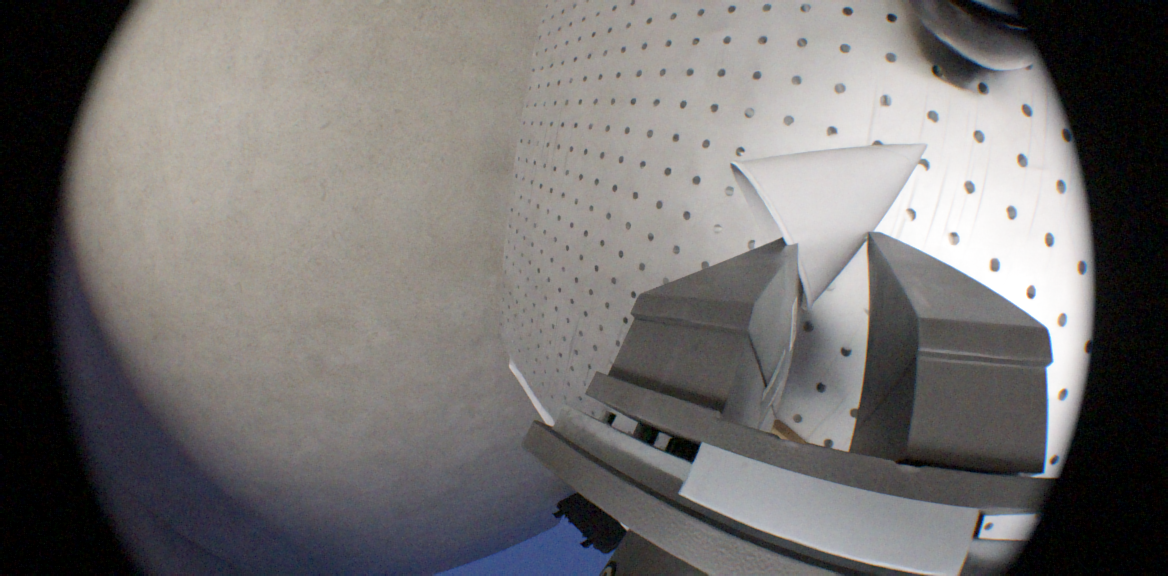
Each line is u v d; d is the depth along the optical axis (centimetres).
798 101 11.0
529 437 5.6
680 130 17.8
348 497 68.0
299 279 40.3
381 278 50.3
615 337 26.2
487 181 53.9
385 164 41.8
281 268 37.3
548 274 34.8
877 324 5.3
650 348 5.5
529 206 37.0
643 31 18.1
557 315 34.2
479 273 62.4
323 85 29.3
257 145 26.7
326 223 39.9
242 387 37.7
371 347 54.8
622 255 24.9
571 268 30.7
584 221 28.0
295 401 47.4
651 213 21.2
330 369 50.6
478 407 81.8
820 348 12.0
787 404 13.6
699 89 15.8
